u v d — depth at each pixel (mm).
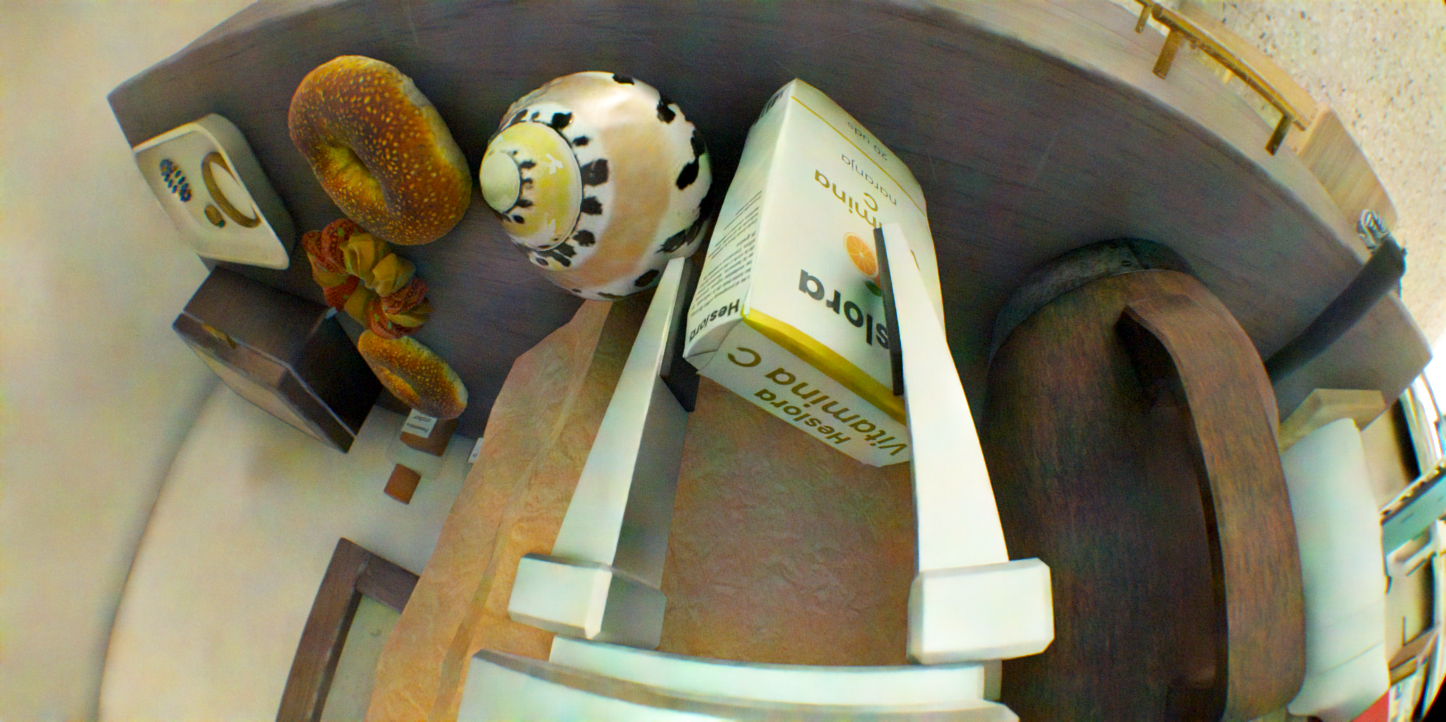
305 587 392
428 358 341
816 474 235
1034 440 132
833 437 106
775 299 87
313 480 469
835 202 112
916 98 135
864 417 97
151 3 240
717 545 188
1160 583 79
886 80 133
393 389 377
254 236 276
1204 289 115
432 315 311
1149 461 97
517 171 117
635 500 79
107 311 318
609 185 127
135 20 229
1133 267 131
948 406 67
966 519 56
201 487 433
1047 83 115
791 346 84
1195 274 123
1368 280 74
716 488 205
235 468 460
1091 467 111
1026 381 144
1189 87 195
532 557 72
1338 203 279
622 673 58
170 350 436
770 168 105
